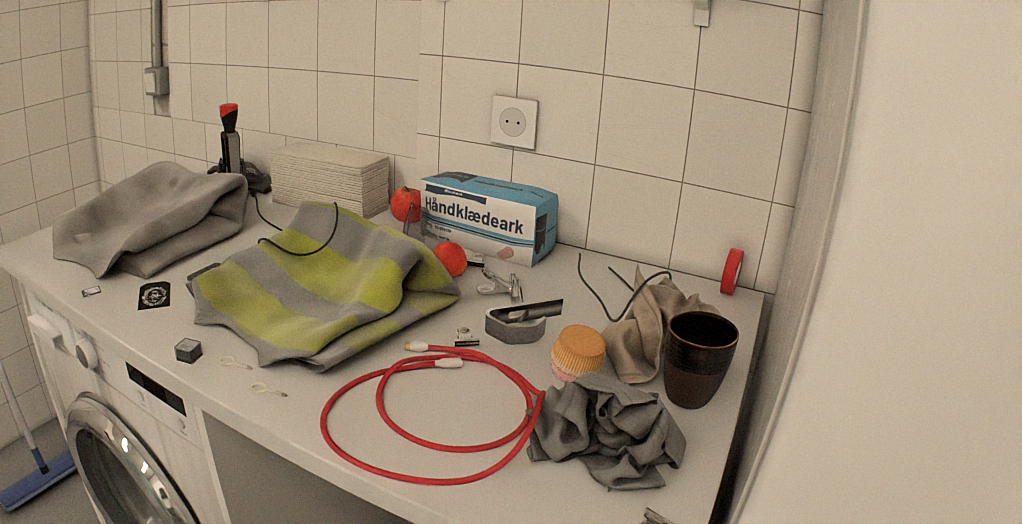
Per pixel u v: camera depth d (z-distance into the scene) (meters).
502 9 1.030
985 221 0.284
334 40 1.210
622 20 0.944
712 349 0.626
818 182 0.503
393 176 1.245
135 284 0.871
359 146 1.262
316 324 0.766
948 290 0.307
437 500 0.537
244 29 1.316
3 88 1.415
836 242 0.338
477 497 0.544
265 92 1.341
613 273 1.012
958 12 0.259
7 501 1.335
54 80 1.578
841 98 0.396
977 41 0.258
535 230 0.991
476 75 1.093
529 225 0.991
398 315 0.793
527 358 0.769
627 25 0.943
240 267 0.861
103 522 1.251
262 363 0.692
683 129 0.956
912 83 0.286
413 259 0.825
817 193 0.494
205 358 0.713
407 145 1.207
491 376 0.729
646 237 1.042
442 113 1.149
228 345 0.745
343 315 0.773
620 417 0.563
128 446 0.886
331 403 0.651
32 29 1.452
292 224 0.942
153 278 0.895
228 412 0.634
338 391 0.670
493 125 1.098
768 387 0.553
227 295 0.802
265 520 0.898
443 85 1.130
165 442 0.859
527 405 0.671
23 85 1.478
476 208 1.029
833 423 0.367
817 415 0.372
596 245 1.089
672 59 0.928
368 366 0.732
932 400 0.328
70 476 1.548
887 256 0.322
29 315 1.028
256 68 1.333
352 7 1.166
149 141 1.618
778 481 0.399
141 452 0.889
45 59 1.526
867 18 0.297
